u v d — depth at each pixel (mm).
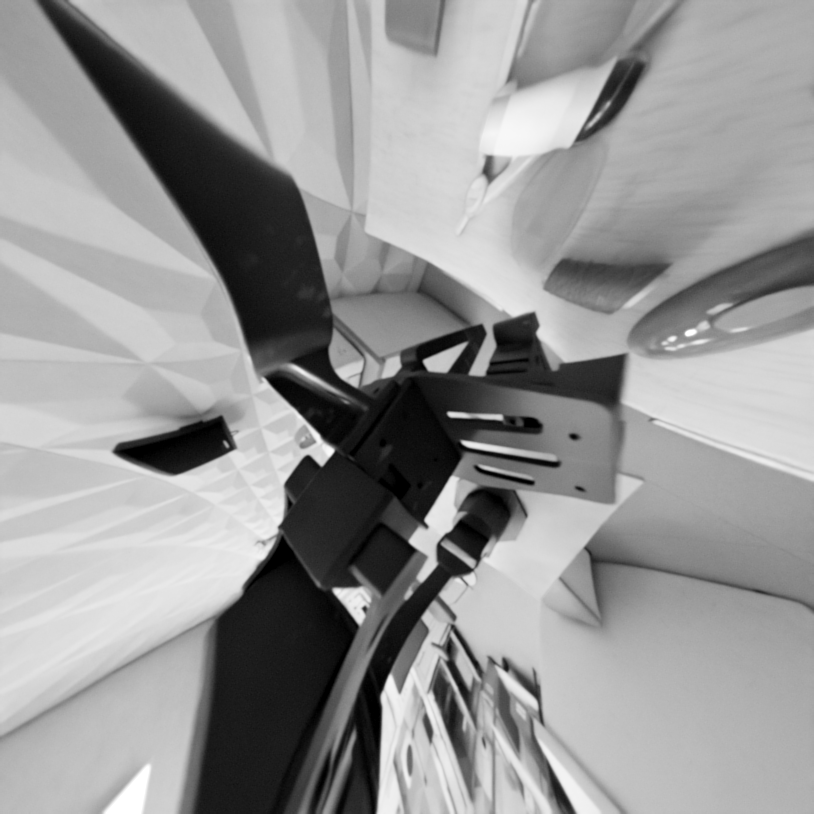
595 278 158
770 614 744
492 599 1904
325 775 54
